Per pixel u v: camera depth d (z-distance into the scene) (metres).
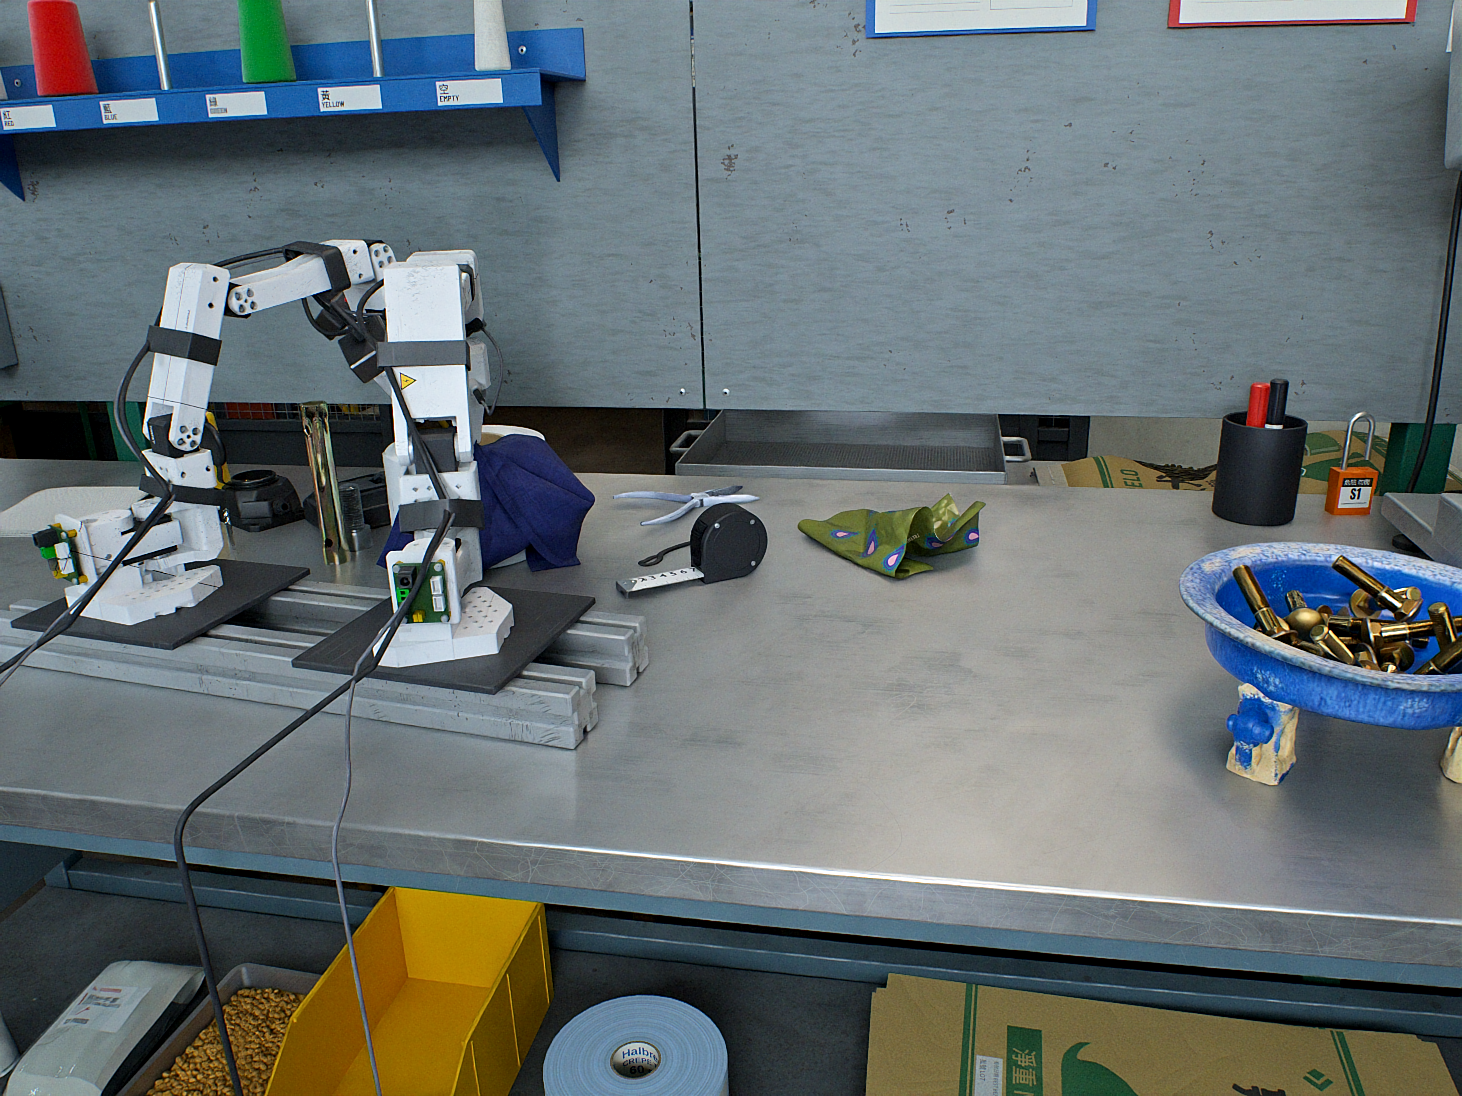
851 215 1.201
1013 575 0.996
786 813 0.649
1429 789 0.650
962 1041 1.306
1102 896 0.571
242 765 0.669
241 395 1.415
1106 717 0.746
